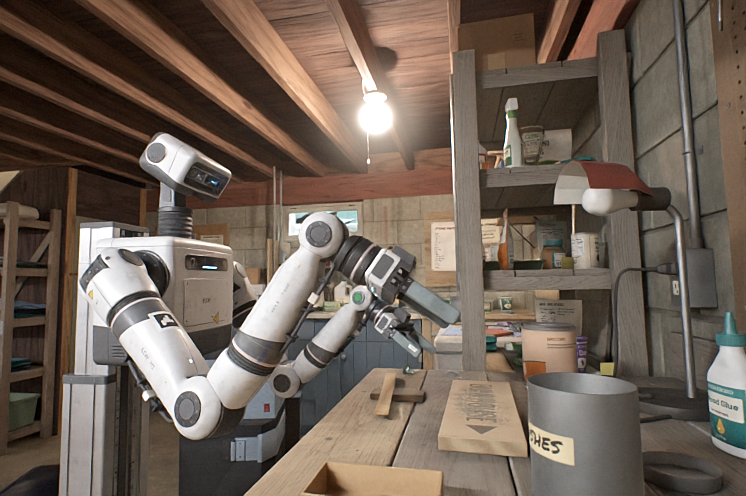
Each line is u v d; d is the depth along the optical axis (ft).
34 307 10.594
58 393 10.895
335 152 12.523
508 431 1.911
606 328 4.692
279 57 6.585
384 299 2.141
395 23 6.332
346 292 11.961
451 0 4.888
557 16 5.475
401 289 1.881
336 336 3.762
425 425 2.197
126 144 10.672
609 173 2.359
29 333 11.215
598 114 4.950
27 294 11.331
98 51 6.587
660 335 3.590
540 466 1.401
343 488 1.501
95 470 3.096
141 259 2.722
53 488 7.337
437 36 6.692
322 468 1.477
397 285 1.886
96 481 3.088
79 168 12.388
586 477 1.292
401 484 1.457
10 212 9.925
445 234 11.735
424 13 6.107
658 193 2.470
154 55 5.959
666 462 1.678
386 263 1.874
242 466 6.221
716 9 2.512
